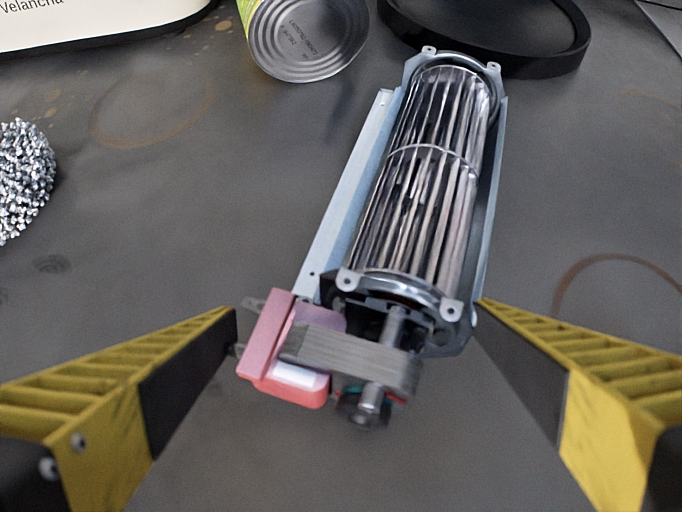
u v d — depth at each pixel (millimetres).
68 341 191
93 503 62
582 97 296
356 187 197
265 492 161
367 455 170
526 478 164
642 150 269
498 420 177
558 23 326
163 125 268
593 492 67
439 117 189
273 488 162
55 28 293
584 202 241
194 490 160
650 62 337
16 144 230
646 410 61
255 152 255
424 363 191
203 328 129
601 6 393
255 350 139
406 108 214
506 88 295
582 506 156
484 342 142
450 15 318
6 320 195
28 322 195
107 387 83
